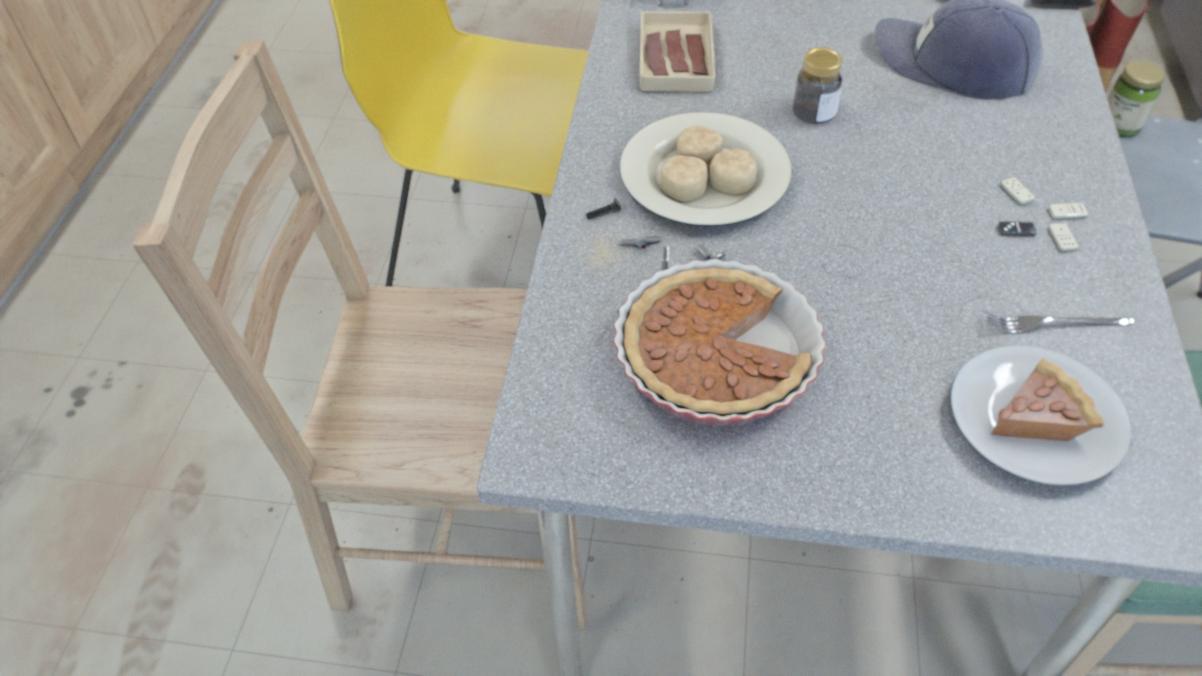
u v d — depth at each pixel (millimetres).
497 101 2112
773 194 1419
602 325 1297
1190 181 1890
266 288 1416
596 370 1249
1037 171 1474
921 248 1376
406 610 1846
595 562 1901
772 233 1401
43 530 1972
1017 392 1162
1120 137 1978
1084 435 1162
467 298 1734
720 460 1158
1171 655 1759
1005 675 1742
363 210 2561
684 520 1121
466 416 1570
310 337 2285
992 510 1107
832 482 1135
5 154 2249
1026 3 1766
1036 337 1268
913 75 1624
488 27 3096
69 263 2459
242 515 1984
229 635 1821
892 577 1867
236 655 1796
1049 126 1542
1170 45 2954
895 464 1149
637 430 1188
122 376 2222
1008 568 1874
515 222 2520
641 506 1121
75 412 2160
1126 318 1281
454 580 1883
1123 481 1128
